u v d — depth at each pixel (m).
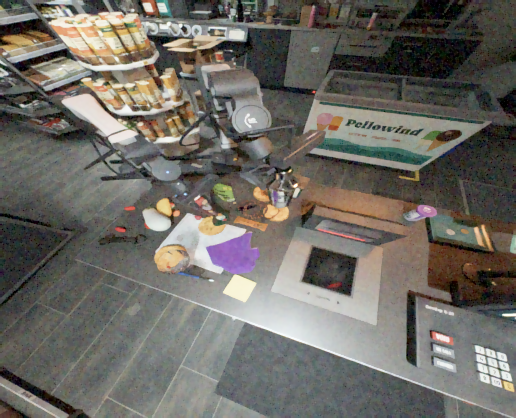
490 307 0.390
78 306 1.288
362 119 1.538
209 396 1.017
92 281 1.385
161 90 1.803
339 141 1.822
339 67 2.617
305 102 2.975
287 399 1.004
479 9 1.984
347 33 2.261
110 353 1.133
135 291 1.340
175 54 3.125
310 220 0.603
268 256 0.614
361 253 0.615
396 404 0.987
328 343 0.476
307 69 2.759
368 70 2.558
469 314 0.482
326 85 1.533
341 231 0.604
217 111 0.310
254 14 2.579
